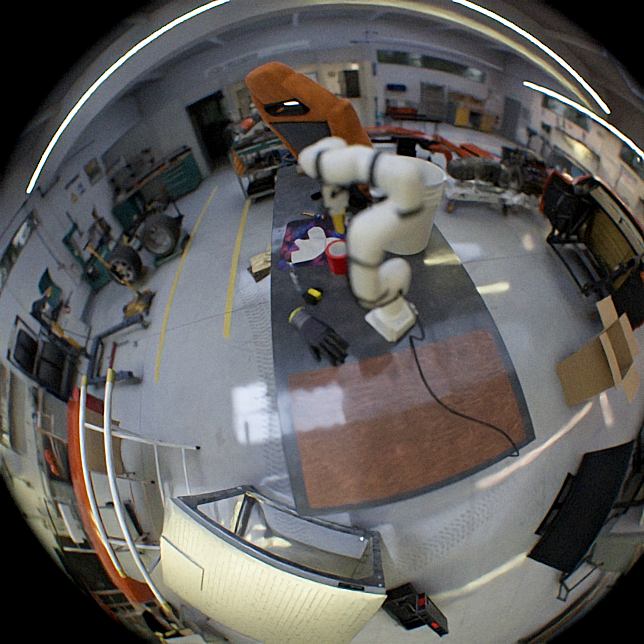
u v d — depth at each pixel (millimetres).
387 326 733
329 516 1062
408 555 853
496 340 749
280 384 743
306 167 441
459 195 2208
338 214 587
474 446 580
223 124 4315
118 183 2599
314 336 765
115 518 669
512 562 572
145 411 1429
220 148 4779
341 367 757
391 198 398
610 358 665
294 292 926
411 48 2746
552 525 593
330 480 578
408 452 603
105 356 1767
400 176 342
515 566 527
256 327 1767
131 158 2321
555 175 1349
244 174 2339
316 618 234
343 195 540
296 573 390
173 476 1152
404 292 648
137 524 762
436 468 565
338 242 907
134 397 1496
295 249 1054
